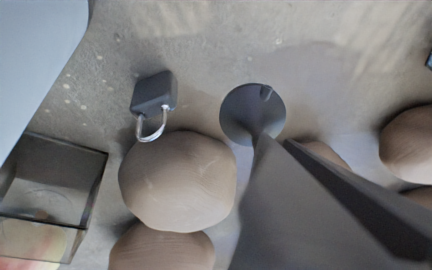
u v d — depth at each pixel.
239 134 0.171
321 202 0.050
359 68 0.206
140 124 0.172
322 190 0.057
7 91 0.080
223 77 0.206
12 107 0.083
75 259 0.436
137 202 0.210
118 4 0.165
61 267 0.457
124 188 0.218
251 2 0.168
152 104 0.175
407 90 0.224
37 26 0.097
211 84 0.210
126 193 0.218
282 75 0.206
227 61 0.196
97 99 0.214
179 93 0.214
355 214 0.067
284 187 0.053
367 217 0.063
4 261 0.276
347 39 0.189
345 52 0.195
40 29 0.098
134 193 0.207
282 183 0.055
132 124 0.235
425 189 0.322
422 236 0.050
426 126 0.216
